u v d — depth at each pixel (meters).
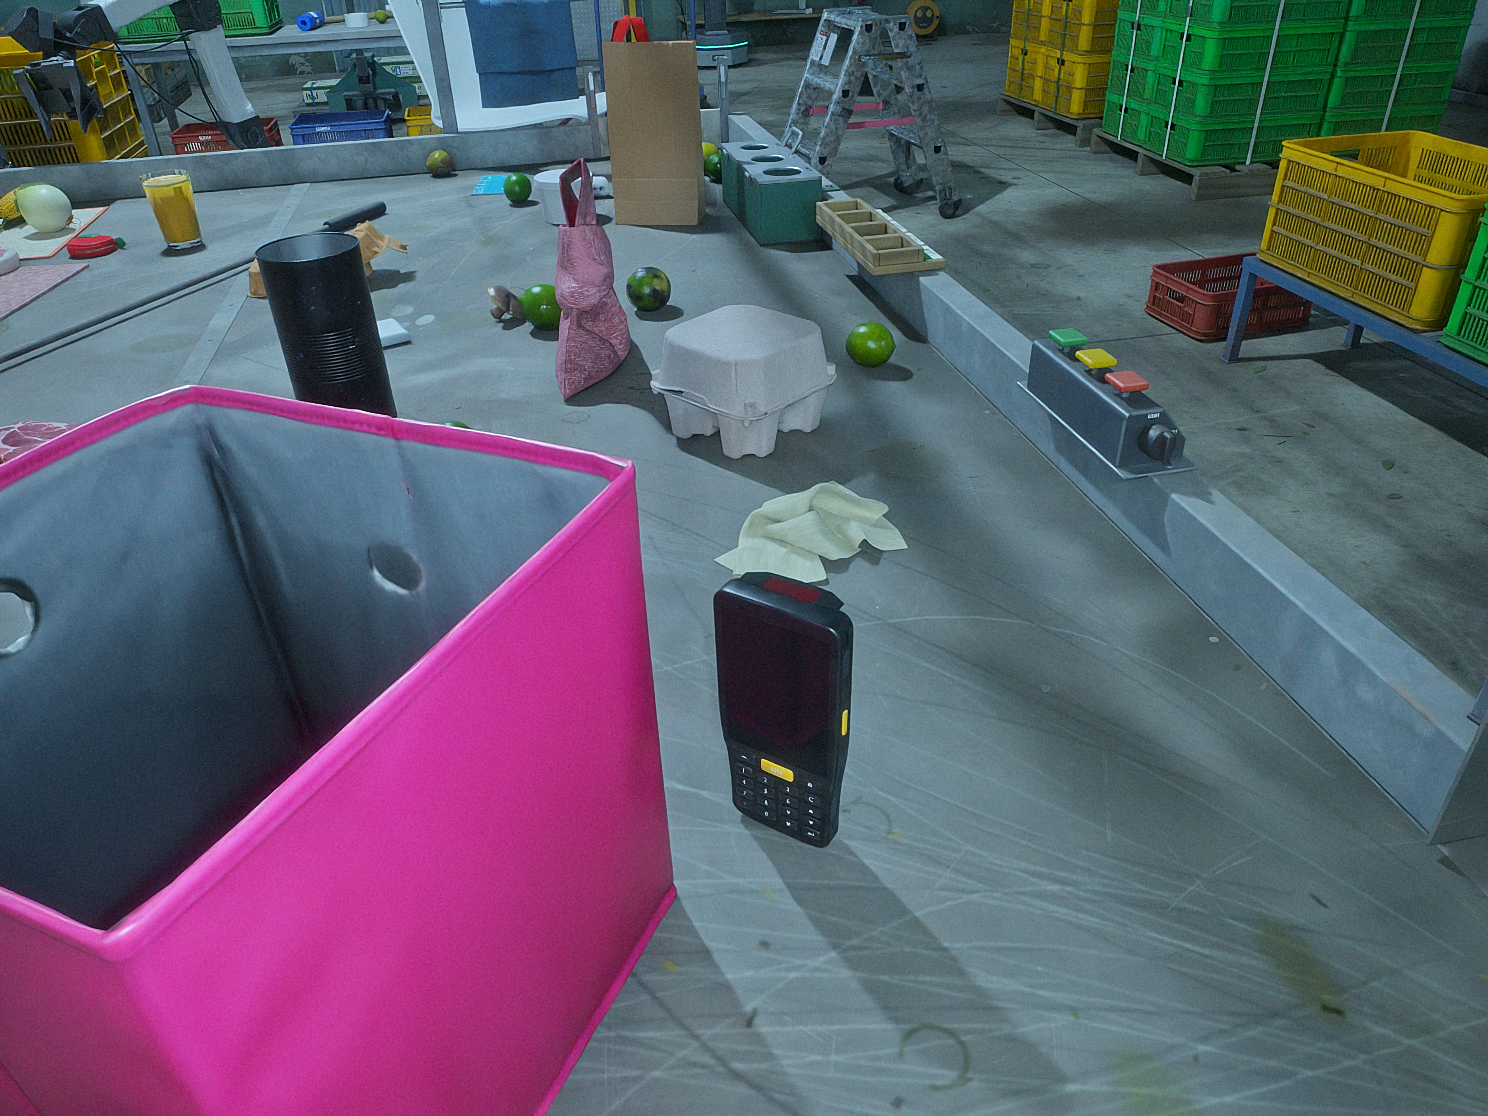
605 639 0.457
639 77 1.714
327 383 1.076
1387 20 4.305
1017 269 3.776
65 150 2.591
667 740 0.717
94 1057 0.306
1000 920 0.585
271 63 8.486
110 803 0.555
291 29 4.562
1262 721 0.714
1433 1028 0.521
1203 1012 0.533
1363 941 0.565
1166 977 0.551
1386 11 4.289
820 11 8.803
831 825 0.617
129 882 0.569
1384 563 2.123
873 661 0.782
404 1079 0.377
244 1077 0.305
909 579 0.872
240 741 0.627
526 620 0.398
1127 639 0.795
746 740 0.614
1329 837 0.626
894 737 0.712
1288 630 0.724
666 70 1.703
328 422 0.524
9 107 2.501
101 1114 0.341
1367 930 0.571
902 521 0.951
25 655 0.499
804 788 0.608
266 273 1.024
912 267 1.326
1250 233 4.069
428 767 0.356
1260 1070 0.506
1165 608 0.826
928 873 0.614
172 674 0.579
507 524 0.511
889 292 1.427
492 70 2.170
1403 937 0.566
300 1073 0.325
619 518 0.453
